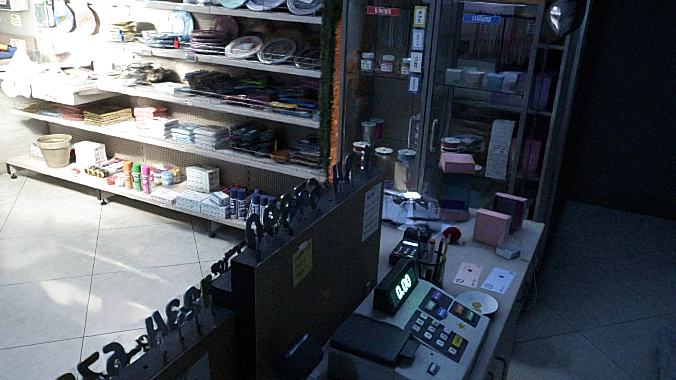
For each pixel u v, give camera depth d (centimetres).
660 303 321.3
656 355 277.2
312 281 117.9
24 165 438.6
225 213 360.7
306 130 366.4
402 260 138.6
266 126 366.1
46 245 355.0
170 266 337.3
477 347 126.2
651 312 312.3
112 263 337.8
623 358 274.0
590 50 359.7
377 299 127.0
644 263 365.0
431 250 152.6
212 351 97.2
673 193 425.8
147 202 422.5
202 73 375.0
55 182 451.5
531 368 264.3
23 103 468.1
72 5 425.0
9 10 446.4
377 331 121.1
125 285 316.1
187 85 397.4
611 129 431.0
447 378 114.4
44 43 452.1
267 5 317.4
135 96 425.5
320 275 120.9
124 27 375.9
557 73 272.3
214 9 326.8
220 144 359.5
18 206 406.8
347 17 250.7
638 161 429.6
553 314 306.6
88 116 407.2
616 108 424.9
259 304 99.8
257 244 100.4
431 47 238.1
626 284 339.4
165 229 382.3
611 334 291.8
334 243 124.2
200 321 97.8
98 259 341.5
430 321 128.2
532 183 316.8
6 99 454.4
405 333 120.8
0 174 462.5
